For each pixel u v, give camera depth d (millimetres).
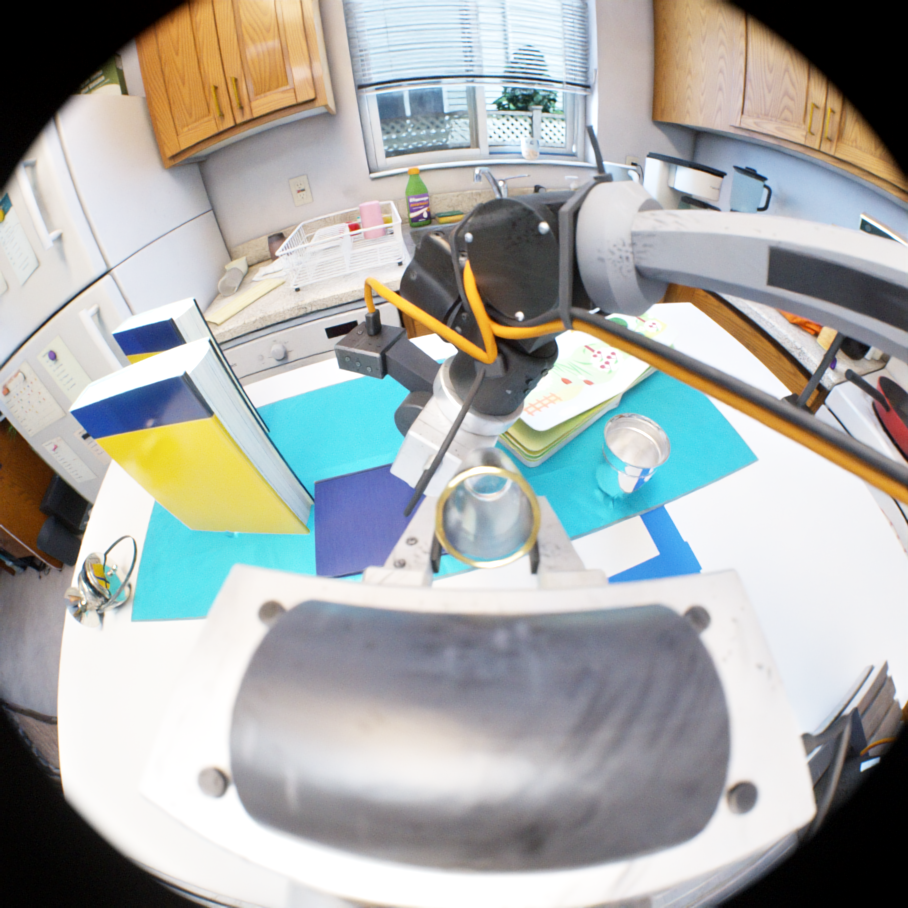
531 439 389
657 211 86
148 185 474
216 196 828
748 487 352
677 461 391
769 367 648
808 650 205
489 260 136
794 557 279
